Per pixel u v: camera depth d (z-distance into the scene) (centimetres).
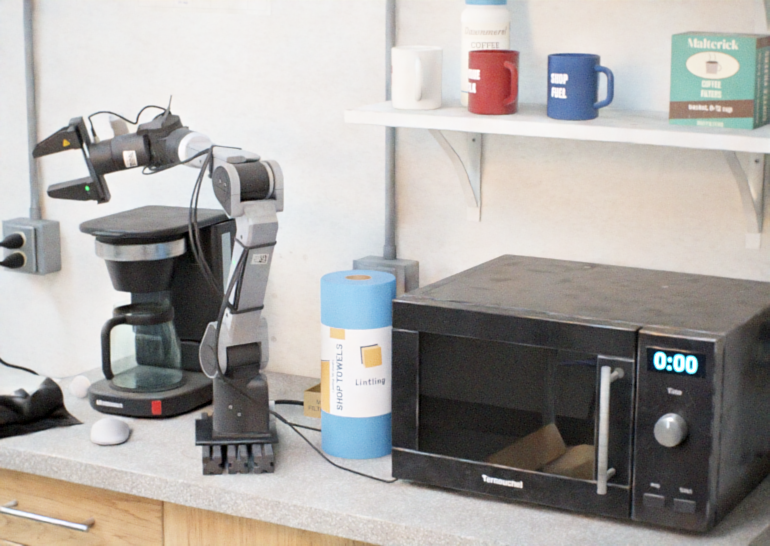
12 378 339.1
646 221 277.8
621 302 245.7
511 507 245.8
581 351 235.2
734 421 236.0
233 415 266.6
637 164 276.7
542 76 281.9
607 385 229.6
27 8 329.0
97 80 326.8
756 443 247.0
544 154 284.3
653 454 232.8
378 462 265.9
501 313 240.2
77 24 326.6
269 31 305.9
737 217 270.1
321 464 264.9
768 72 253.2
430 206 296.7
